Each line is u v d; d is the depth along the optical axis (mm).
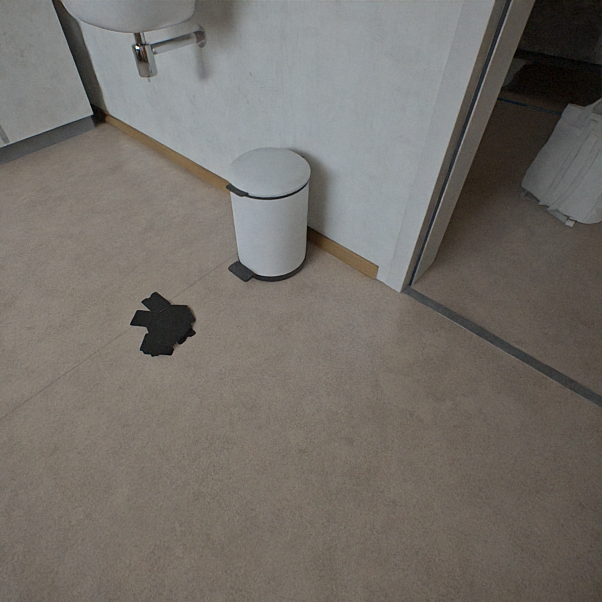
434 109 836
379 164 1022
